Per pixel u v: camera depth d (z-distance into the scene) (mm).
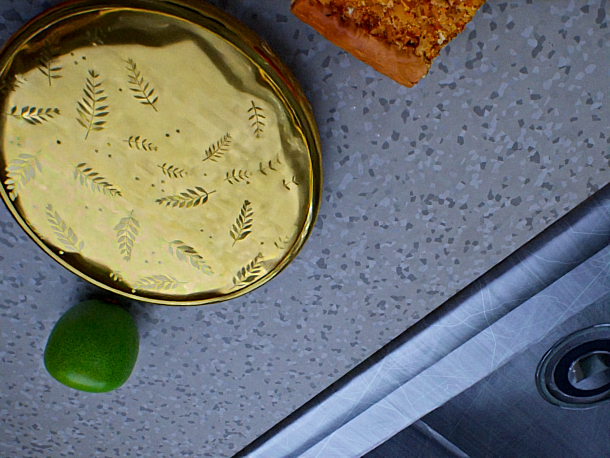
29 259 181
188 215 161
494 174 174
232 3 142
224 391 221
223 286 177
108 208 158
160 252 167
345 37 132
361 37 131
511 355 217
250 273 175
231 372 215
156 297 178
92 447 235
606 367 463
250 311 199
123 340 180
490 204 181
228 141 149
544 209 183
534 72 157
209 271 173
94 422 226
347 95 157
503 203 181
